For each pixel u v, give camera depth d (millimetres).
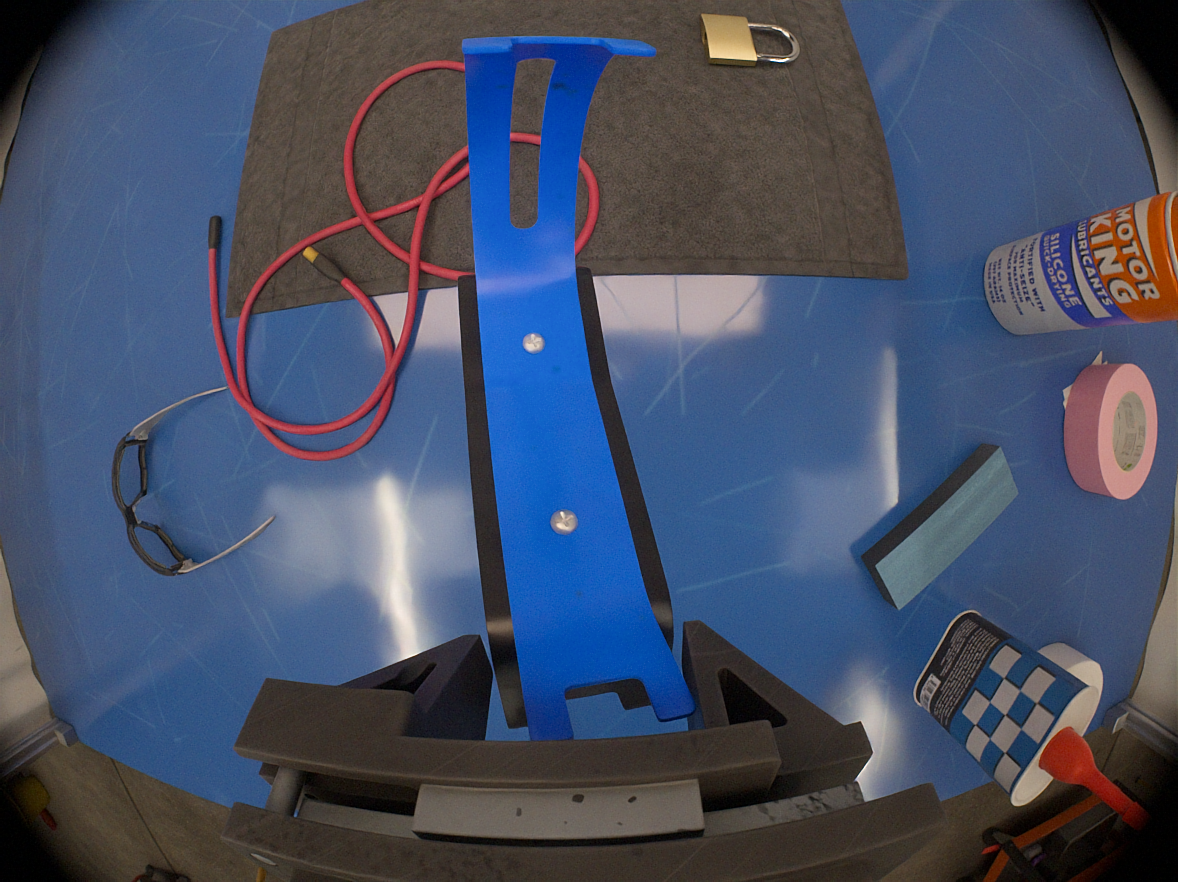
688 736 65
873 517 366
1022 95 317
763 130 334
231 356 367
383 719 70
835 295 350
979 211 336
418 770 62
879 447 361
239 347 358
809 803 58
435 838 57
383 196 347
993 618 373
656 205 344
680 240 346
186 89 340
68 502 389
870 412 358
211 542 384
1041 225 333
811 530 368
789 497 366
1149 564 362
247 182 347
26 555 401
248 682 398
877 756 389
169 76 338
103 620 402
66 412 378
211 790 420
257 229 351
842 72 325
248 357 366
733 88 331
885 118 332
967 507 337
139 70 336
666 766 61
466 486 372
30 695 398
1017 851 974
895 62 324
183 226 356
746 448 364
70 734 419
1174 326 332
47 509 392
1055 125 318
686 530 371
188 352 367
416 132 341
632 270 349
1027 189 330
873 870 52
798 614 375
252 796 417
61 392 376
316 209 349
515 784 61
